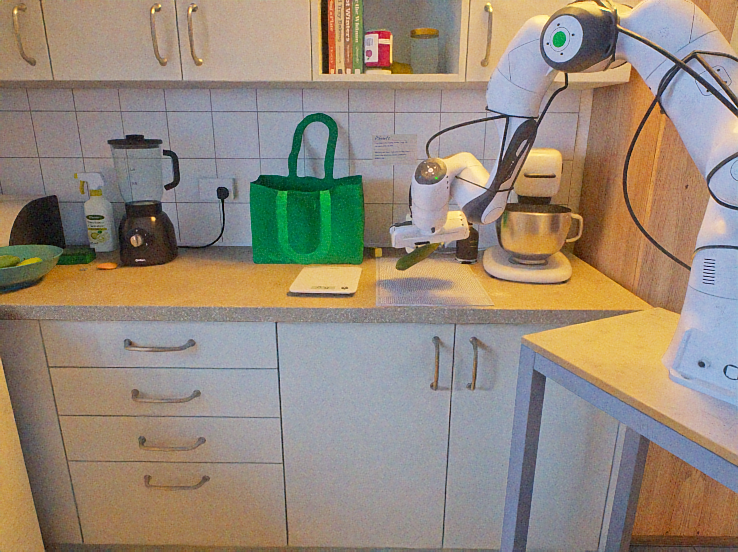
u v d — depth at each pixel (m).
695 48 0.707
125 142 1.391
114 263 1.492
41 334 1.248
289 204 1.480
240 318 1.182
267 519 1.400
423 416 1.298
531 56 0.896
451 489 1.363
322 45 1.371
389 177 1.686
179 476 1.362
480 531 1.402
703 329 0.763
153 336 1.242
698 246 0.774
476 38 1.272
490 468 1.341
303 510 1.389
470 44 1.277
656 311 1.079
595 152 1.575
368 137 1.649
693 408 0.710
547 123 1.629
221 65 1.299
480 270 1.469
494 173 1.035
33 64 1.300
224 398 1.290
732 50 0.710
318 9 1.269
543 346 0.907
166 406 1.299
